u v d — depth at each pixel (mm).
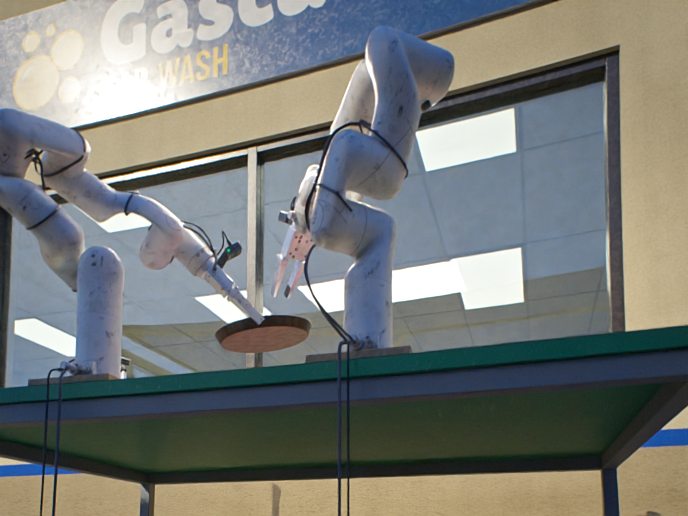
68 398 1314
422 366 1097
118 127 3239
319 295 6174
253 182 2972
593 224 4921
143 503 2500
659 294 2319
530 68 2577
